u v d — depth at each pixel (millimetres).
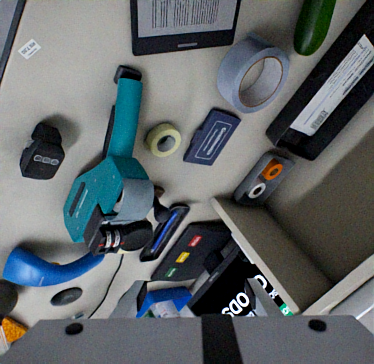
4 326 640
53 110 394
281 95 598
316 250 753
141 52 392
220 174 679
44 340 105
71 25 339
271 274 599
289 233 807
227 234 830
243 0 420
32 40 329
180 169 600
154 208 571
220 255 854
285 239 766
